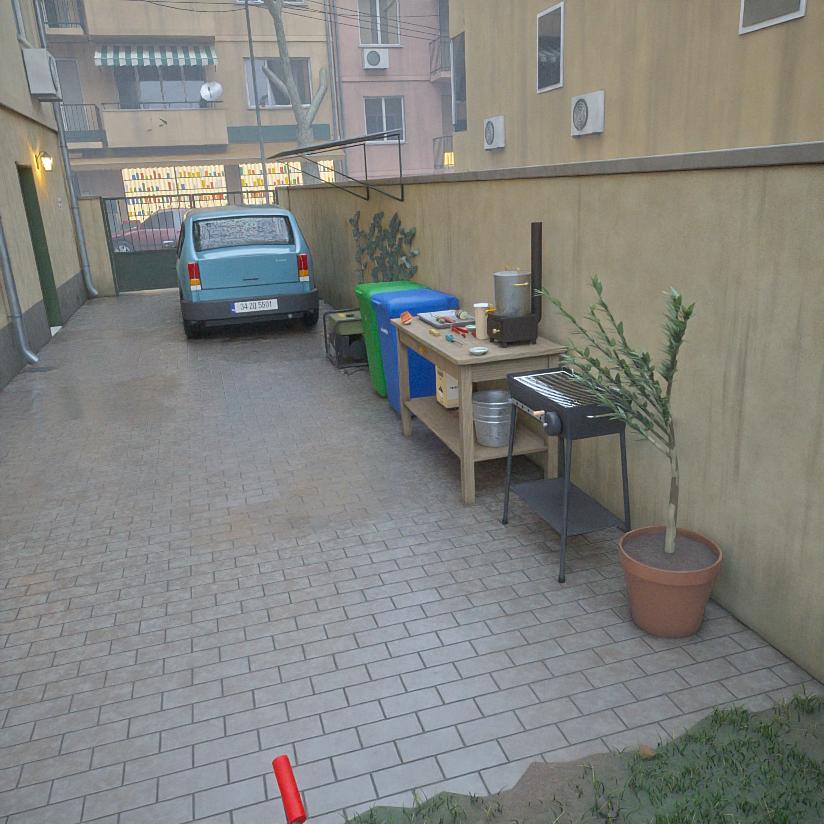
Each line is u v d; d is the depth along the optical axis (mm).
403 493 4073
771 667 2518
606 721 2308
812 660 2452
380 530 3652
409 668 2606
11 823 2056
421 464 4477
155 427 5468
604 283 3382
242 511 3954
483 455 3877
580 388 3213
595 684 2476
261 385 6488
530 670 2562
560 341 3875
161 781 2168
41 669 2716
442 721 2343
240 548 3545
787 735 2214
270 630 2874
